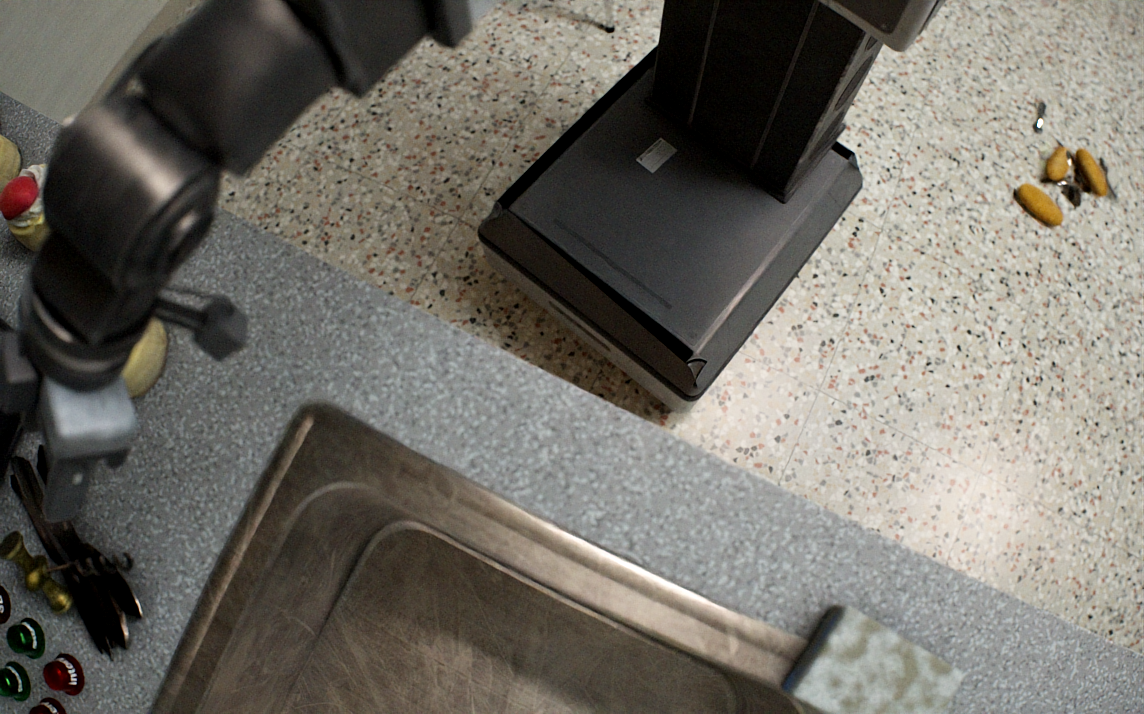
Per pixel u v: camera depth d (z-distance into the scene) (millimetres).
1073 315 1480
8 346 303
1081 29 1724
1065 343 1462
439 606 643
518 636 636
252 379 525
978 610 475
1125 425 1408
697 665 628
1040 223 1542
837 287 1496
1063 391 1432
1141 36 1736
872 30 515
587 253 1225
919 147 1590
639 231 1235
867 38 846
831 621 456
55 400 304
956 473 1389
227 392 523
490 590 648
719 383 1444
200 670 464
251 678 524
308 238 1532
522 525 494
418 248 1522
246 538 491
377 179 1567
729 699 618
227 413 518
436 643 634
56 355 295
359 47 292
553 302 1334
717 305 1200
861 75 1049
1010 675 460
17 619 469
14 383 299
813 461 1402
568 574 487
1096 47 1707
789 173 1179
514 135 1592
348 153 1587
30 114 602
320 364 528
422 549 657
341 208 1550
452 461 509
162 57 251
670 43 1106
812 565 488
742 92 1087
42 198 242
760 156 1199
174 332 535
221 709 489
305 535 525
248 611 480
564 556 490
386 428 516
